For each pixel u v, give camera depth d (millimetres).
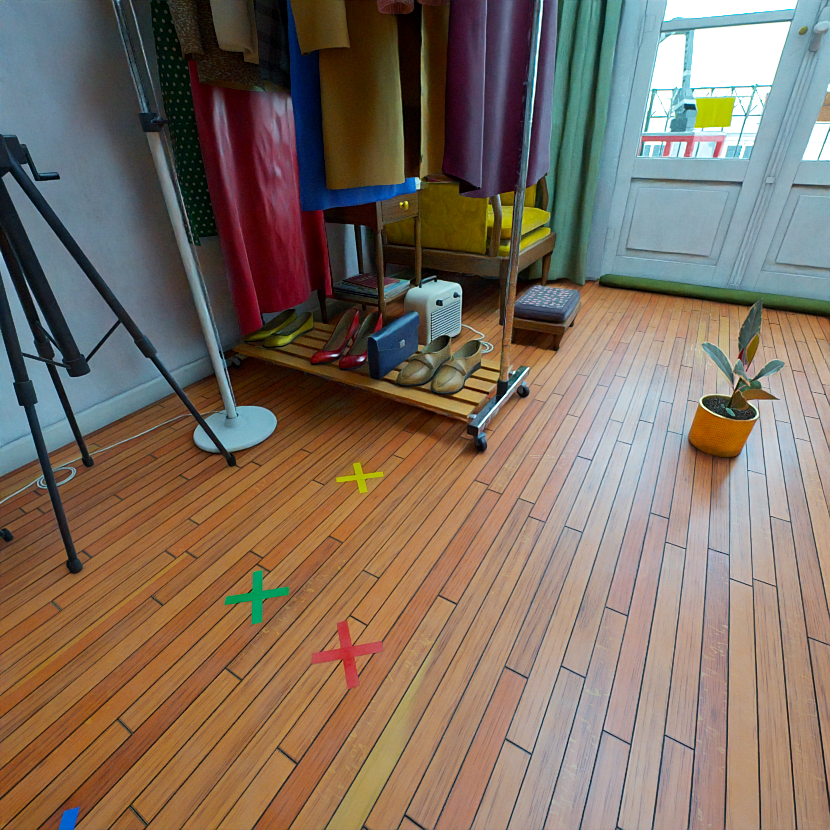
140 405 1447
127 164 1243
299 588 859
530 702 677
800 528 959
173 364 1525
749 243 2127
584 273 2375
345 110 896
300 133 967
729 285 2256
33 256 786
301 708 676
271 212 1376
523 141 957
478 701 680
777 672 703
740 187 2075
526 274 2529
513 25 924
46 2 1004
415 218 1838
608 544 936
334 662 736
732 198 2110
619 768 601
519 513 1018
